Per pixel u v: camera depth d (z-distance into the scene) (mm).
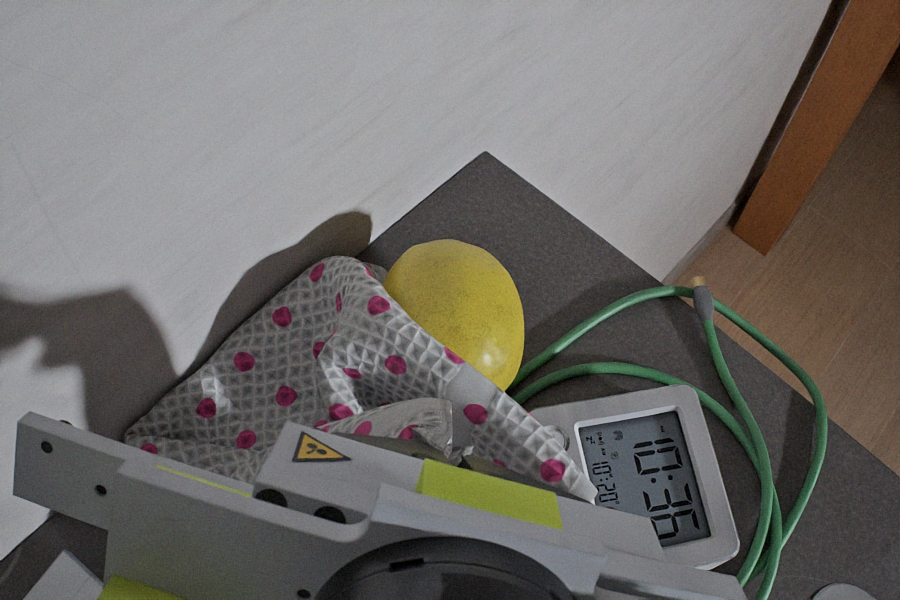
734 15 715
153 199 294
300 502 146
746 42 813
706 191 1191
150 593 139
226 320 393
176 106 272
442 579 123
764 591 349
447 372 334
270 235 374
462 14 373
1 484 326
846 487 383
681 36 637
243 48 279
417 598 118
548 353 416
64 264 277
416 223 465
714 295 1476
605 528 170
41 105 225
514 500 148
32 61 212
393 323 342
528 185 479
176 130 280
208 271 354
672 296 440
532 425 328
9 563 361
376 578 127
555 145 580
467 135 463
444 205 471
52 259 271
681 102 765
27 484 158
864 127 1704
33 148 233
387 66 356
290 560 138
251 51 283
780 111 1274
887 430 1333
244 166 325
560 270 449
